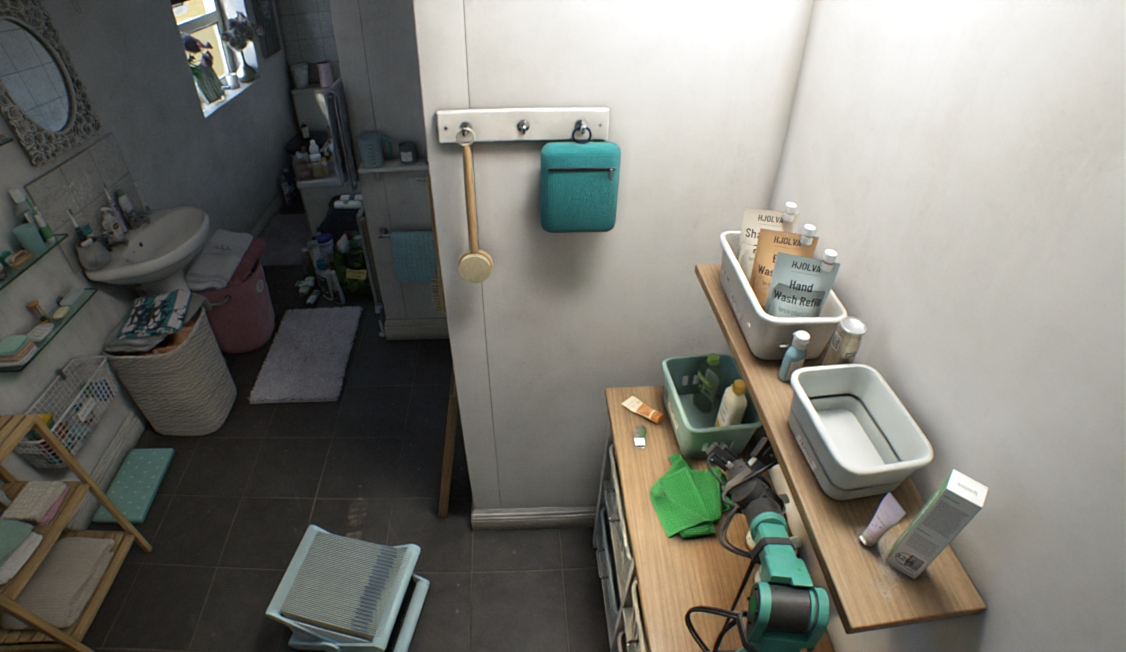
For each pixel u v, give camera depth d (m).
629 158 1.227
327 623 1.558
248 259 2.772
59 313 1.874
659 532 1.227
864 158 0.906
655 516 1.260
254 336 2.891
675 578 1.138
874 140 0.871
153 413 2.349
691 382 1.533
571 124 1.155
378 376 2.797
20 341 1.666
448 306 1.462
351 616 1.577
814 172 1.085
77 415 1.960
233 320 2.775
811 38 1.039
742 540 1.204
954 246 0.703
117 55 2.274
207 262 2.699
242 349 2.902
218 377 2.483
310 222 3.617
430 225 2.610
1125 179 0.472
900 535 0.697
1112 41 0.479
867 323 0.928
